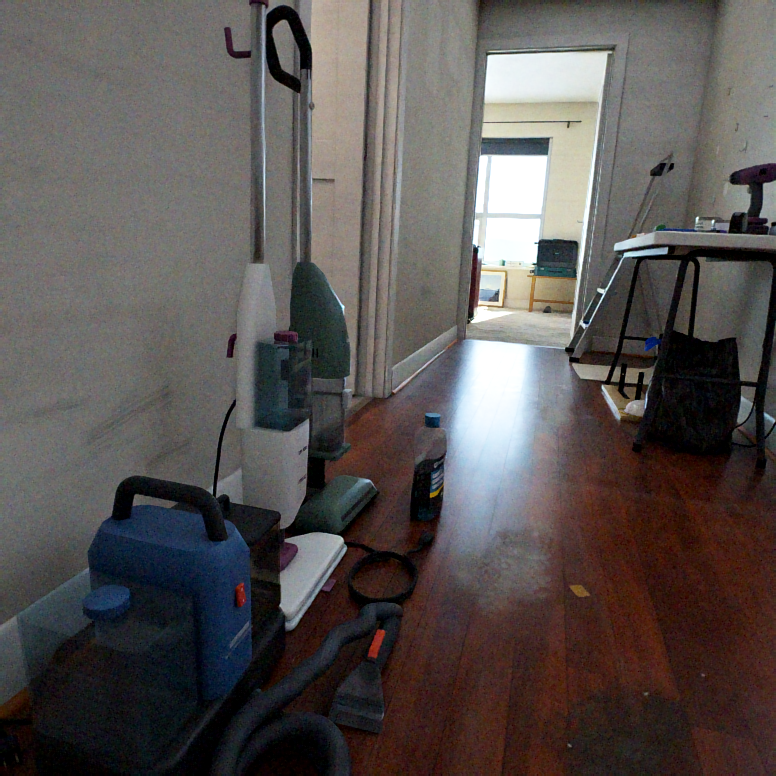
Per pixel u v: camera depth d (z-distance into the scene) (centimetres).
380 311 237.6
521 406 243.6
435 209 308.2
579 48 366.3
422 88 252.3
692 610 102.9
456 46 314.9
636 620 99.4
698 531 134.5
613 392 270.4
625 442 200.5
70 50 73.1
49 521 78.7
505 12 372.1
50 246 73.9
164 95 91.6
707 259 265.0
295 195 140.3
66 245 76.4
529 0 366.4
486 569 114.0
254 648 77.6
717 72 322.8
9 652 72.7
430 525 131.7
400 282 252.7
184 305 103.4
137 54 84.7
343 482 140.5
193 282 105.2
